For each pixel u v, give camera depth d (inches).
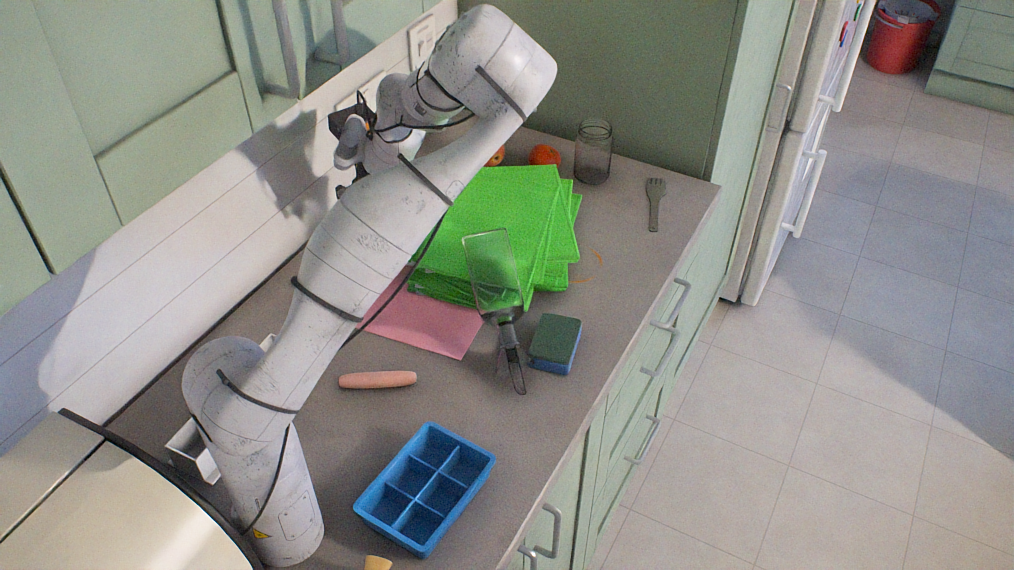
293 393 31.62
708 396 93.16
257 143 49.04
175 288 46.91
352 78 55.37
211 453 34.45
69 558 32.40
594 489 61.09
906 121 137.01
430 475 42.54
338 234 30.37
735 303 104.34
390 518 41.16
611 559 78.34
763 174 89.23
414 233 30.96
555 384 47.84
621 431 64.74
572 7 60.03
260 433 31.57
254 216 51.07
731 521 81.42
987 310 103.75
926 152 130.20
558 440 44.92
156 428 45.24
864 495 83.67
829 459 86.92
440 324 51.23
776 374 95.64
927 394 93.54
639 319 51.80
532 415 46.16
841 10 74.77
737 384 94.49
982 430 89.79
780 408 91.95
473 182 56.51
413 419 45.89
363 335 50.59
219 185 47.32
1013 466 86.30
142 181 26.41
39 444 35.63
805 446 88.14
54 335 40.29
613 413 57.32
